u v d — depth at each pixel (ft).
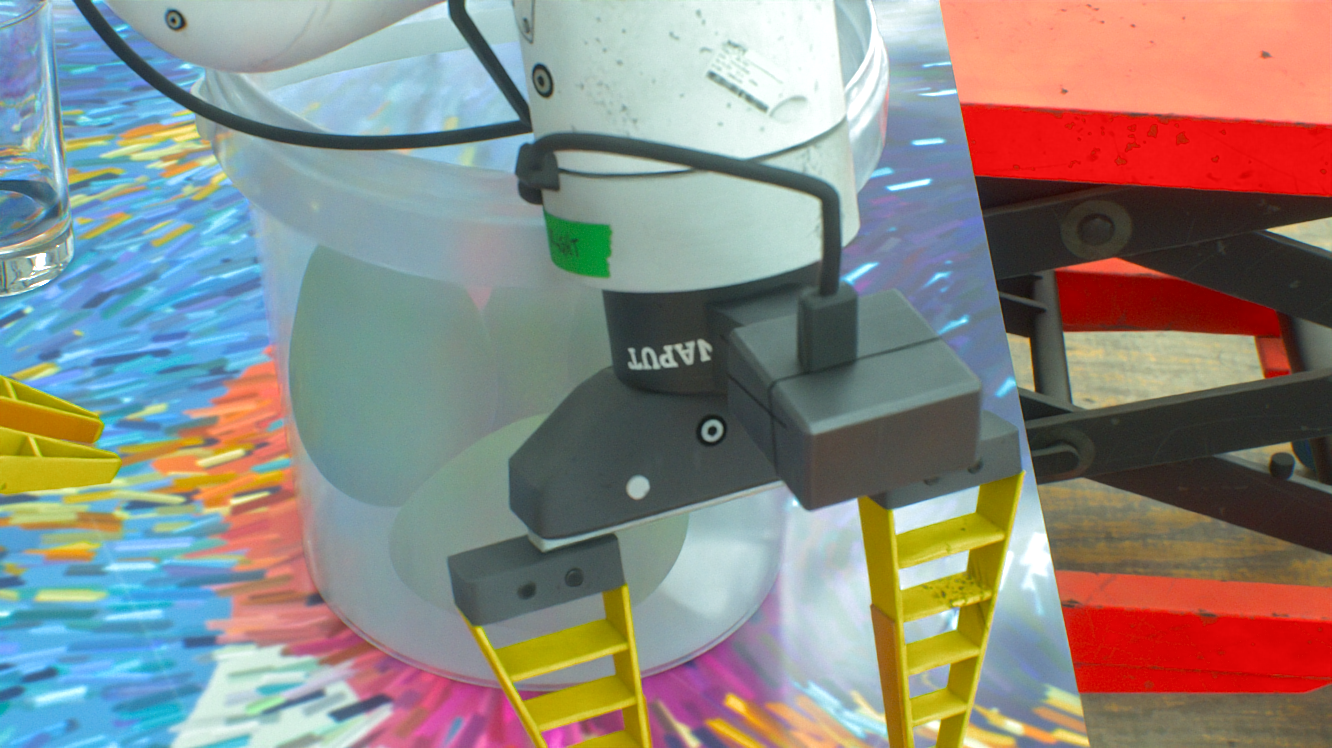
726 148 1.860
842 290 1.730
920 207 3.437
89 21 2.156
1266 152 5.388
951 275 3.297
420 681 2.616
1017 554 2.824
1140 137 5.384
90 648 2.639
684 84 1.840
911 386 1.736
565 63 1.869
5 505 2.831
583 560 2.010
